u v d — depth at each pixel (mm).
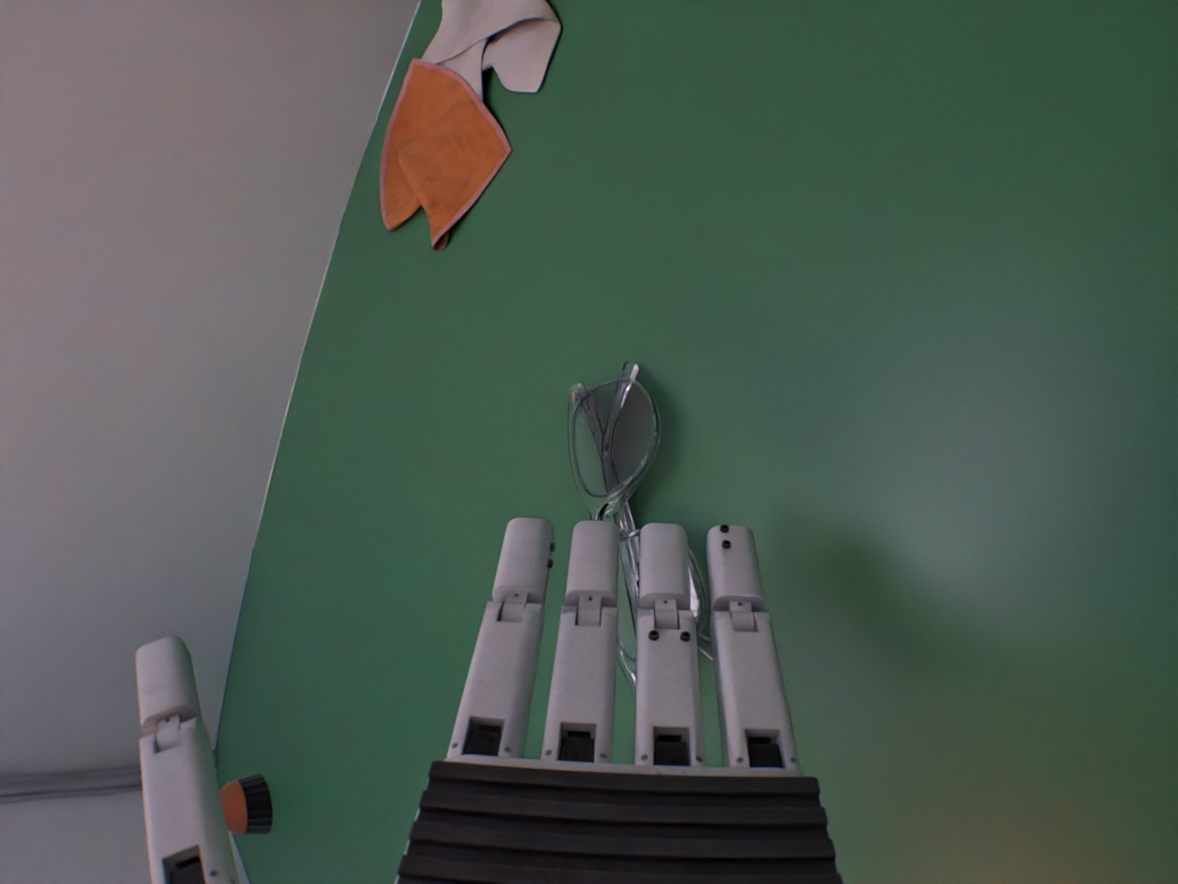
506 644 166
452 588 396
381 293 509
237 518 648
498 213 404
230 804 572
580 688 154
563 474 336
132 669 637
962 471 202
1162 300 162
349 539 504
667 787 119
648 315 306
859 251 234
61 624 572
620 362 316
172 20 437
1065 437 180
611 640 168
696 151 295
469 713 147
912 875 194
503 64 405
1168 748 148
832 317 240
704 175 290
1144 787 151
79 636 588
